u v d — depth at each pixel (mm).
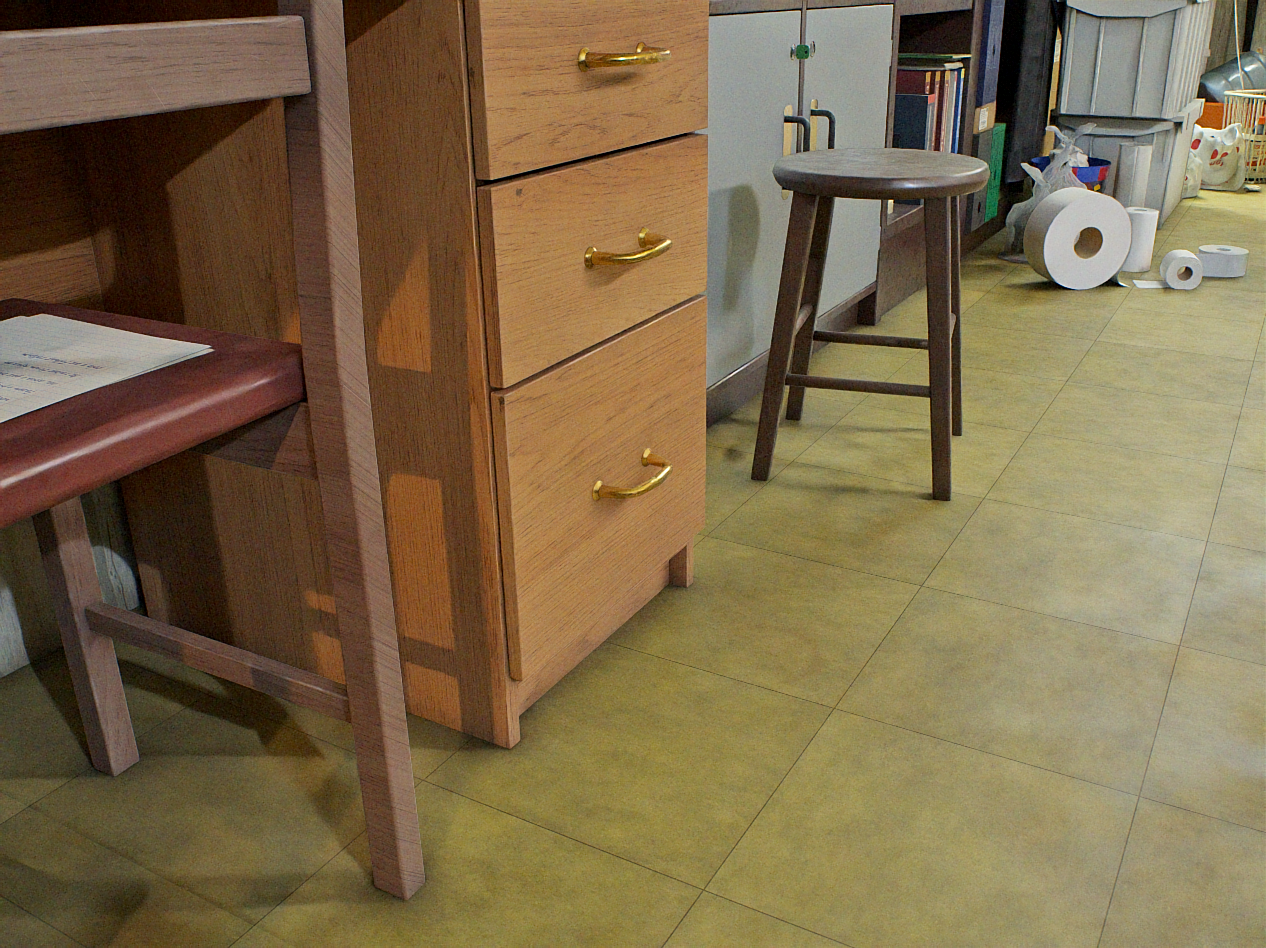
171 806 1072
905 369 2232
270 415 832
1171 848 997
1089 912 931
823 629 1348
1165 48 3126
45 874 989
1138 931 910
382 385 1058
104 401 716
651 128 1126
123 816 1059
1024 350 2333
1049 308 2625
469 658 1129
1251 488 1693
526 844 1019
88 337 846
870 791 1077
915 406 2039
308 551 1197
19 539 1267
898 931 917
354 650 871
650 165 1137
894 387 1653
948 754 1126
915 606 1393
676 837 1024
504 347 981
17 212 1123
